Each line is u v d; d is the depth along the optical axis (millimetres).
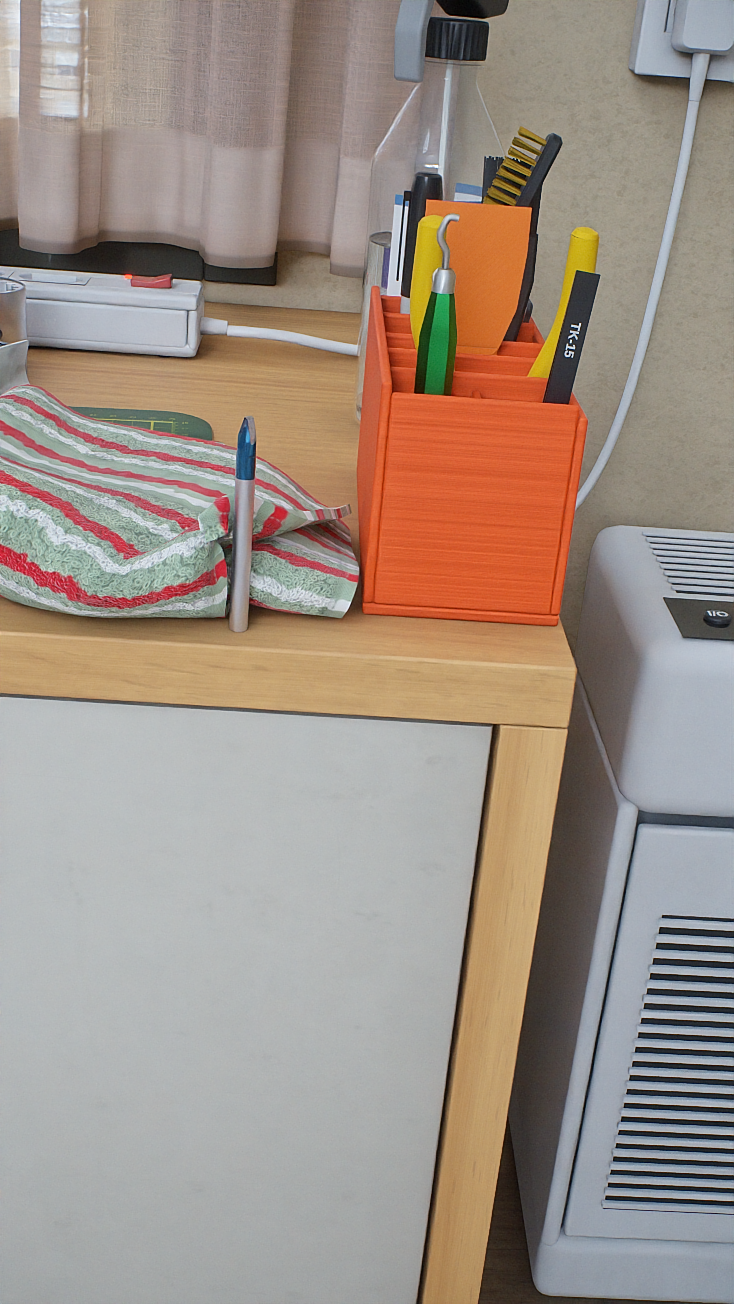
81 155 900
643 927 850
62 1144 624
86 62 881
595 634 912
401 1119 621
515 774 544
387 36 853
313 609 540
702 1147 923
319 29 924
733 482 1091
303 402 811
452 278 517
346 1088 613
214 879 567
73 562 507
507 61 963
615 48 961
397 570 546
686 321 1039
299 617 547
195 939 579
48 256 1001
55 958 582
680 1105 908
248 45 855
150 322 860
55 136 874
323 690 528
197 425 746
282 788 550
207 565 508
